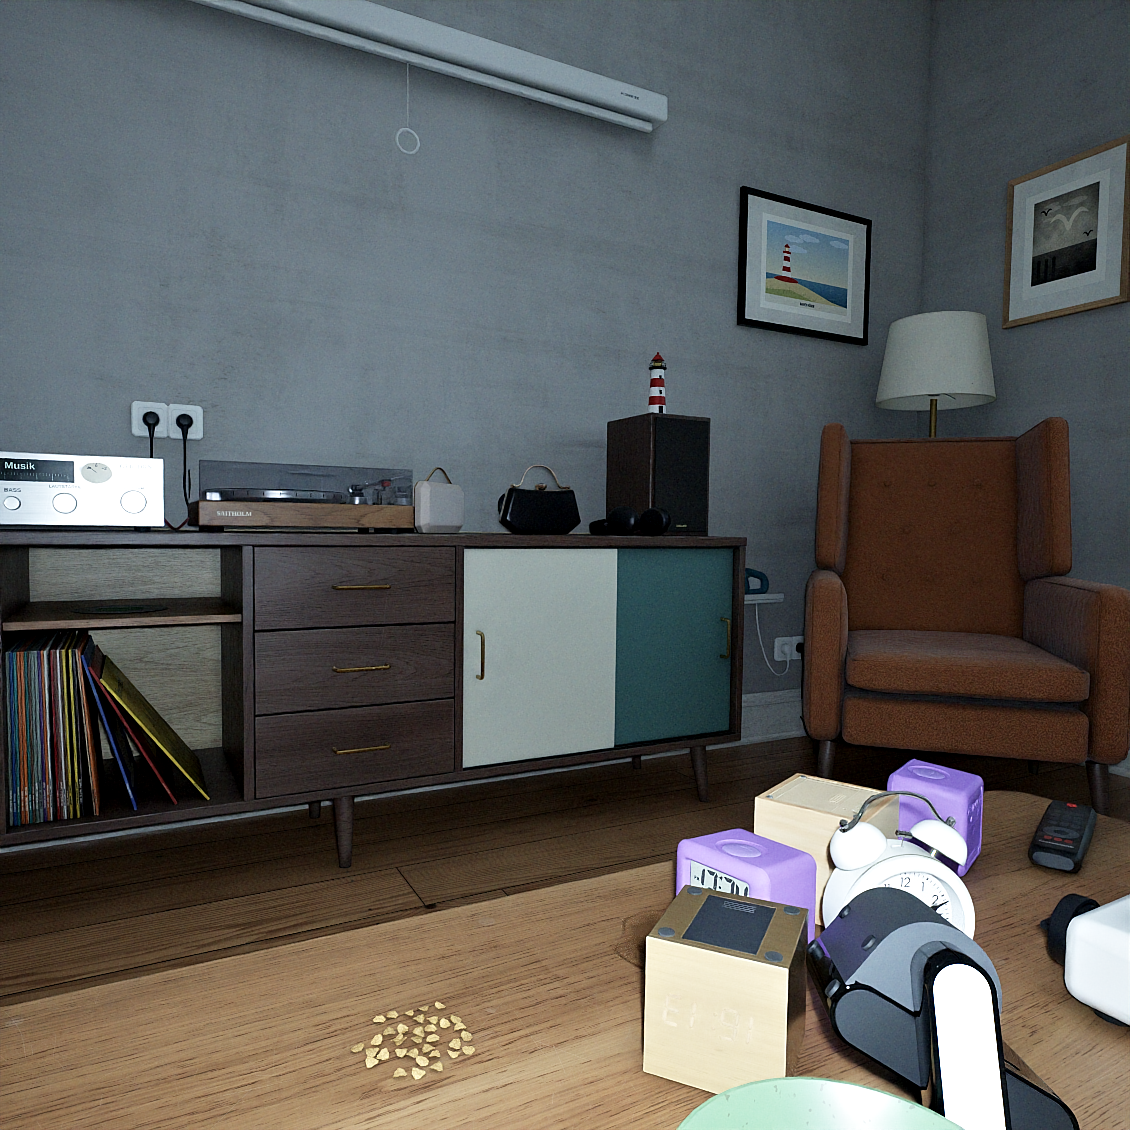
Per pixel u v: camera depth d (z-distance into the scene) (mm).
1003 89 2814
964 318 2637
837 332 2906
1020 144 2763
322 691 1657
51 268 1805
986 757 2670
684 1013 448
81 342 1839
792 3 2750
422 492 1839
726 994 438
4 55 1745
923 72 3062
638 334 2531
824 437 2483
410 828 1976
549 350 2390
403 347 2186
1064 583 2131
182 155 1914
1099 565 2555
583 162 2410
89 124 1824
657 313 2560
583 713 1960
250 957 576
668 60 2530
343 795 1690
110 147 1845
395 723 1733
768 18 2705
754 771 2482
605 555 1966
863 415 3008
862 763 2582
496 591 1836
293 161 2030
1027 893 695
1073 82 2606
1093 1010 524
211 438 1975
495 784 2324
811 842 635
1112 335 2512
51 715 1514
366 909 1555
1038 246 2698
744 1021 434
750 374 2748
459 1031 495
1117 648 1842
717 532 2717
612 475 2337
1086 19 2568
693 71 2576
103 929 1466
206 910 1543
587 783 2344
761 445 2787
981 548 2496
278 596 1607
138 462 1530
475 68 2178
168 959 1368
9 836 1418
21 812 1459
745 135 2686
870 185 2964
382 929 619
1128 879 726
